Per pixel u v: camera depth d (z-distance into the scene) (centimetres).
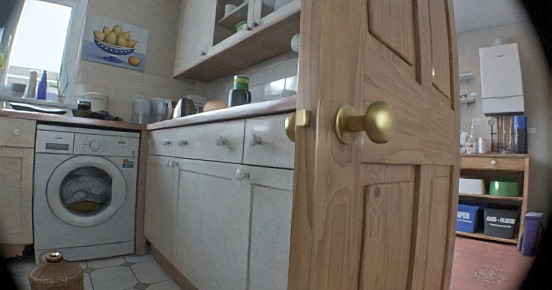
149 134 167.0
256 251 76.0
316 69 29.5
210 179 101.0
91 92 178.1
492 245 201.8
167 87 234.4
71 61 193.4
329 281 30.5
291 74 150.7
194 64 179.9
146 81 221.4
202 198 104.9
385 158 40.8
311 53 30.2
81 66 186.4
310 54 30.3
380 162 39.6
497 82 229.2
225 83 208.2
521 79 211.7
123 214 159.4
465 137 254.0
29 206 123.3
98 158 146.7
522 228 189.3
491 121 246.0
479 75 265.0
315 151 28.7
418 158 52.1
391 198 43.7
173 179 129.1
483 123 260.5
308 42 30.7
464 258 176.5
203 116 104.1
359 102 35.1
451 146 74.2
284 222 68.3
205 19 176.8
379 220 40.6
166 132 141.9
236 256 83.2
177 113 182.0
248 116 82.6
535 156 218.3
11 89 157.9
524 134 197.5
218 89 216.1
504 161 207.5
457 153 80.6
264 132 76.9
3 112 113.3
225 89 207.7
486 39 258.8
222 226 91.9
